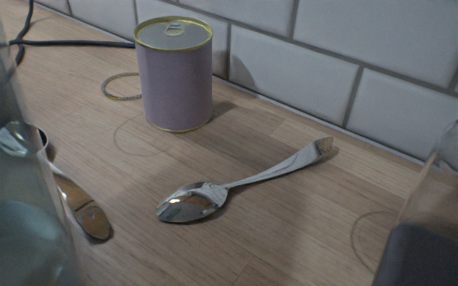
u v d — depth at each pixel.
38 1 0.625
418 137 0.350
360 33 0.333
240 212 0.308
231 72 0.449
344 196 0.325
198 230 0.293
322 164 0.355
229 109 0.418
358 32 0.334
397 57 0.325
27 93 0.428
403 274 0.115
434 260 0.119
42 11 0.608
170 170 0.342
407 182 0.341
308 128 0.397
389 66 0.333
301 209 0.313
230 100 0.432
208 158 0.356
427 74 0.317
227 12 0.407
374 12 0.317
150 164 0.347
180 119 0.374
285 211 0.310
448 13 0.286
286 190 0.328
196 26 0.369
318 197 0.323
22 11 0.605
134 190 0.322
